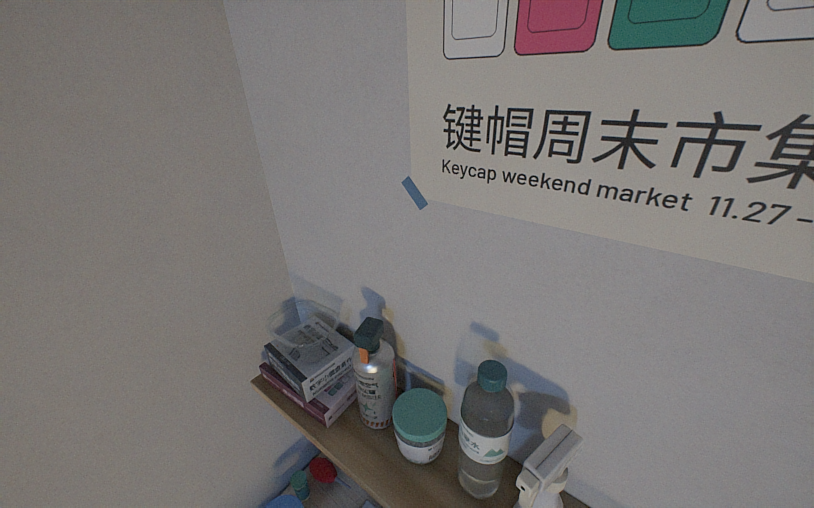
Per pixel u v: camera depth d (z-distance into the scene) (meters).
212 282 0.586
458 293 0.435
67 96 0.389
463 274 0.417
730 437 0.303
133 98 0.435
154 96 0.452
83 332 0.461
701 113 0.228
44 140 0.384
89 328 0.465
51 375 0.447
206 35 0.479
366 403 0.525
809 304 0.235
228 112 0.531
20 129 0.368
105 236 0.451
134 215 0.471
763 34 0.198
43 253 0.409
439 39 0.315
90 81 0.400
